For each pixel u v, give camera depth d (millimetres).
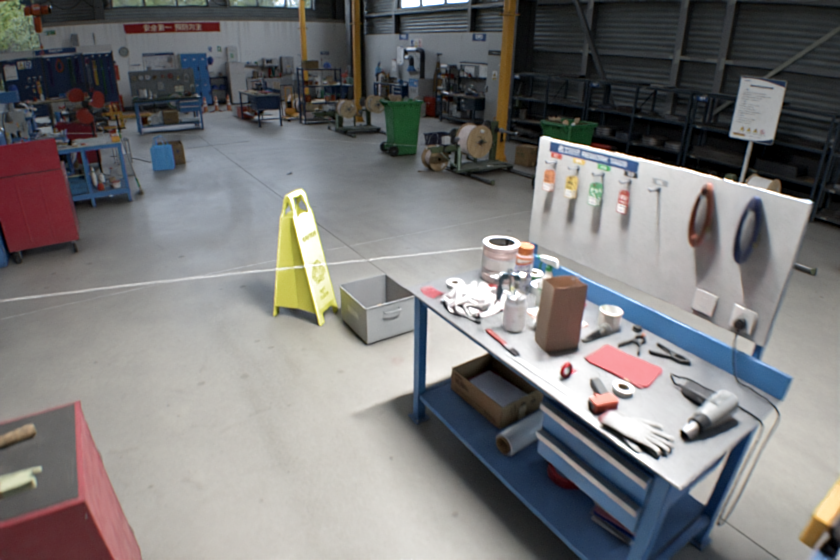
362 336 3432
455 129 8173
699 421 1508
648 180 1962
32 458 1244
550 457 1834
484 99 12891
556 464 1814
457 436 2416
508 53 8441
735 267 1743
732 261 1748
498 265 2444
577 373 1823
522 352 1939
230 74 16957
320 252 3623
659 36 9180
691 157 7858
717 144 8002
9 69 11115
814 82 7174
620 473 1555
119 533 1474
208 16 16901
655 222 1979
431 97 14937
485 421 2485
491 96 12579
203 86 16727
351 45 18159
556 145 2317
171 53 16135
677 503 2032
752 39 7796
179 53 16293
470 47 13440
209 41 16686
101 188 6162
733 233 1721
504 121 8964
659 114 9419
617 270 2191
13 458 1235
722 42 8058
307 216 3472
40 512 1094
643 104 8972
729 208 1713
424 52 14827
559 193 2371
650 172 1946
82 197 6013
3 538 1051
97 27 14569
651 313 2083
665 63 9240
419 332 2484
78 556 1188
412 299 3465
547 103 10877
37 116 11605
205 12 16779
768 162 6949
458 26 13942
